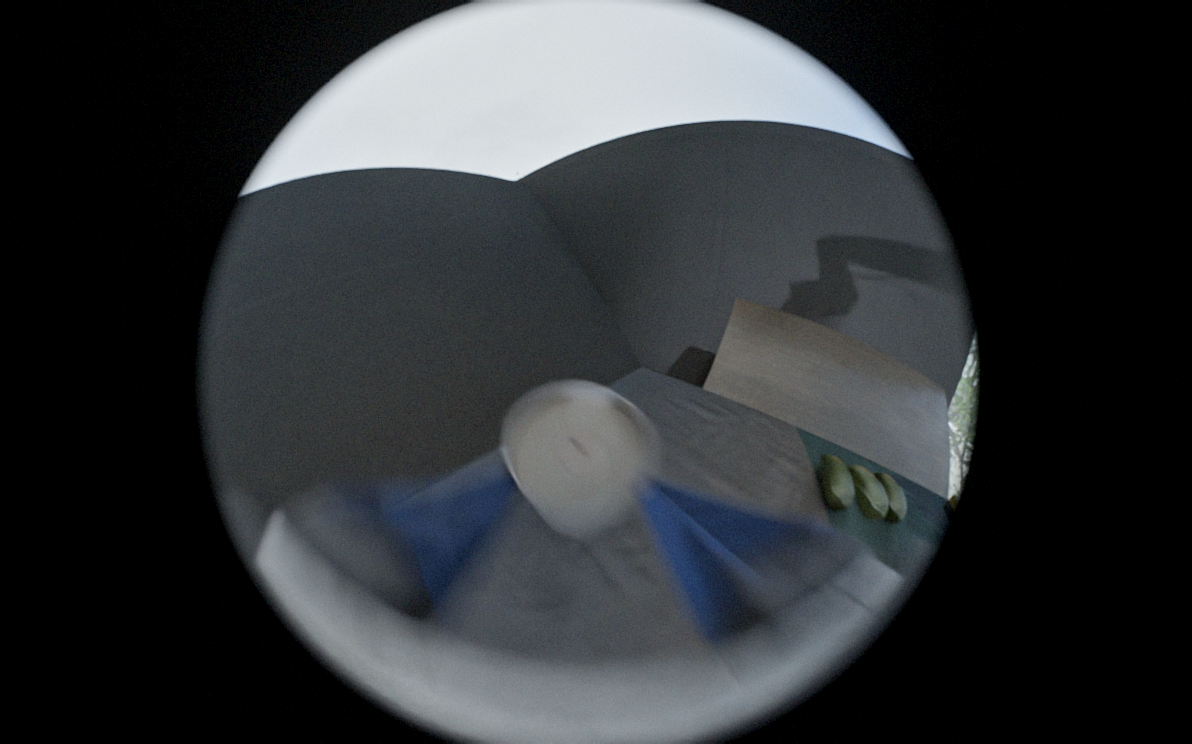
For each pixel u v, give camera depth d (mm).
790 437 387
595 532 231
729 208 955
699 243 1179
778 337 908
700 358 1443
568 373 1300
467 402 886
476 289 1117
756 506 245
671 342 1561
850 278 600
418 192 1043
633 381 610
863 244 463
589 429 89
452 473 284
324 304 540
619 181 1340
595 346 1539
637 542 218
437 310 932
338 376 545
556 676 78
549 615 136
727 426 434
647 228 1370
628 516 253
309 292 482
